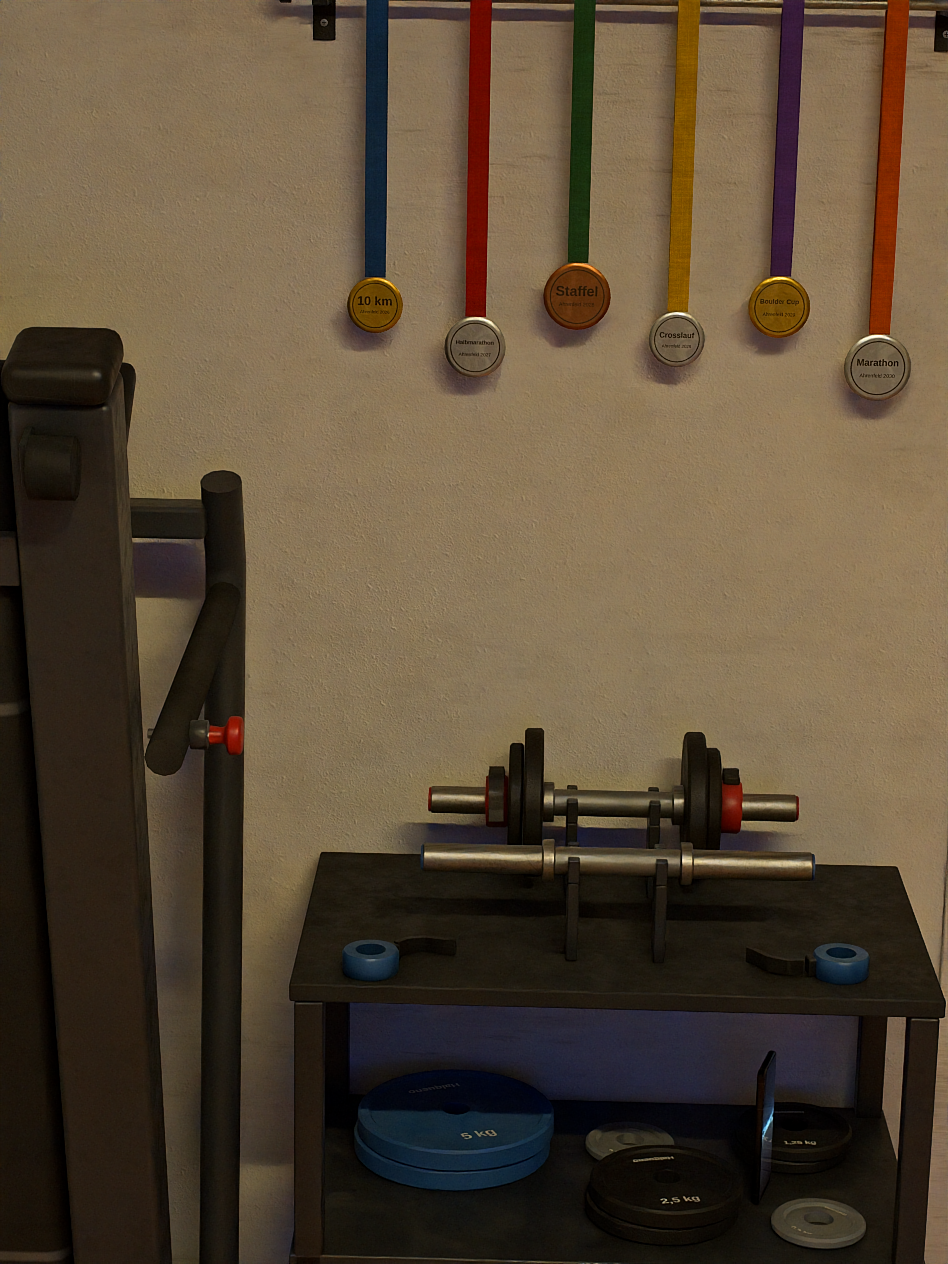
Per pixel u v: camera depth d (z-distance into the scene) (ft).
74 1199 9.071
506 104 9.716
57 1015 8.713
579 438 10.015
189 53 9.700
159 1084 9.057
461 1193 9.838
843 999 9.088
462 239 9.842
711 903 9.920
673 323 9.693
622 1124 10.321
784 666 10.214
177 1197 10.834
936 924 10.457
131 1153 8.969
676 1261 9.375
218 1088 9.922
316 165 9.788
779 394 9.954
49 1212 9.191
